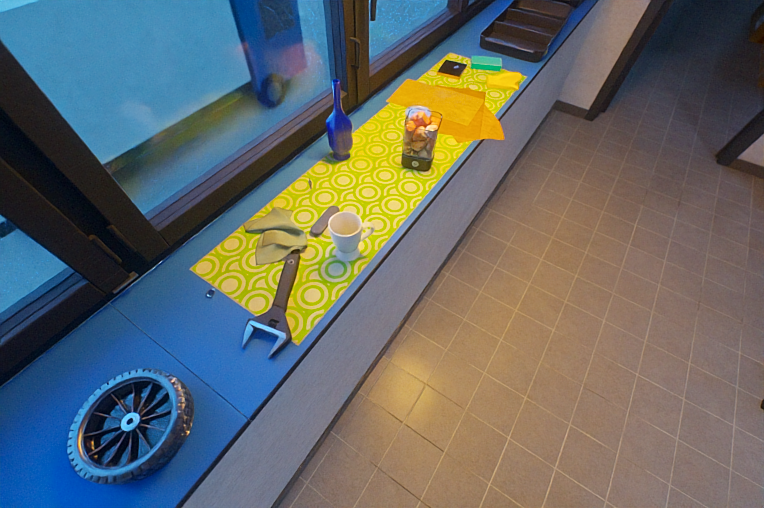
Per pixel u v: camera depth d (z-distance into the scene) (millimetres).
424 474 1436
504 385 1648
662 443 1518
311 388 991
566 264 2056
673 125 2883
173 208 857
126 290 842
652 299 1931
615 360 1728
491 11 1837
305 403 1015
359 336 1169
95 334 777
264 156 986
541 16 1696
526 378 1669
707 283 1998
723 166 2594
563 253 2102
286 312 816
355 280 870
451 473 1440
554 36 1554
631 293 1950
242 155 976
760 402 1625
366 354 1415
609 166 2570
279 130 1045
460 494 1399
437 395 1616
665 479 1441
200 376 729
